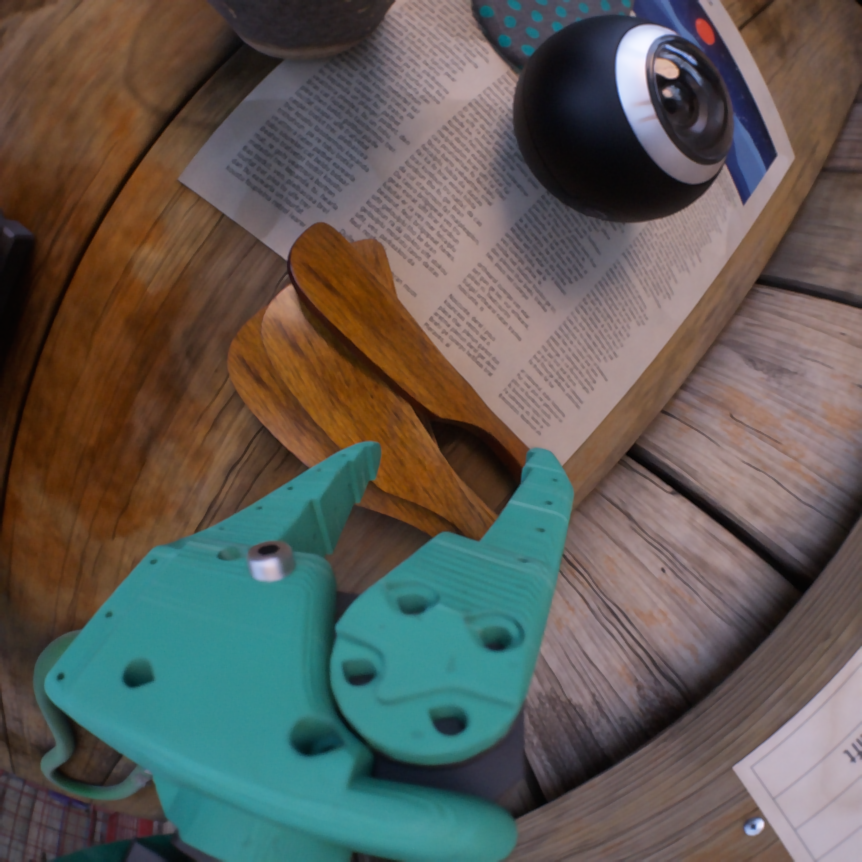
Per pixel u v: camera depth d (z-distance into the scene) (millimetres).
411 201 135
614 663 181
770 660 101
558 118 88
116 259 111
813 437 150
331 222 131
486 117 124
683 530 193
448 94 116
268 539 67
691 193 94
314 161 118
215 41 83
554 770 164
